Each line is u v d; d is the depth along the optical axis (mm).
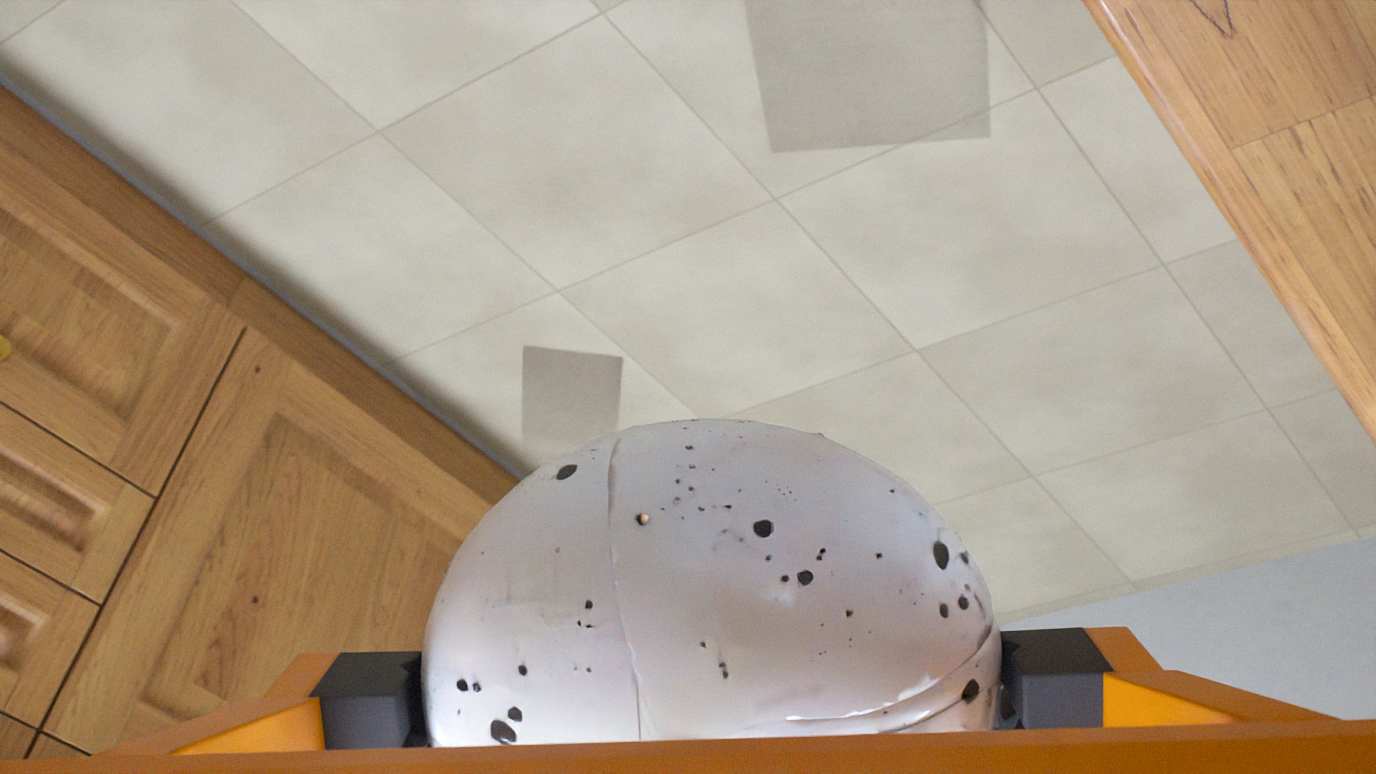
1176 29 380
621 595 145
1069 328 1729
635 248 1698
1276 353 1726
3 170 1463
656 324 1795
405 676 163
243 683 1453
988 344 1763
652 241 1687
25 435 1363
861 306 1735
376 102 1569
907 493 158
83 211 1525
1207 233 1595
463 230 1704
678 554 145
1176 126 404
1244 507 1956
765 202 1624
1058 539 2053
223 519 1517
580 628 146
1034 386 1813
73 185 1614
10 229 1447
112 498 1413
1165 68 389
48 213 1487
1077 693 155
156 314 1557
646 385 1885
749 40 1461
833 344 1791
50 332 1433
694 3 1434
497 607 151
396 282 1783
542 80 1525
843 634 143
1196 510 1971
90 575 1360
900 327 1756
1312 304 450
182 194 1704
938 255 1659
